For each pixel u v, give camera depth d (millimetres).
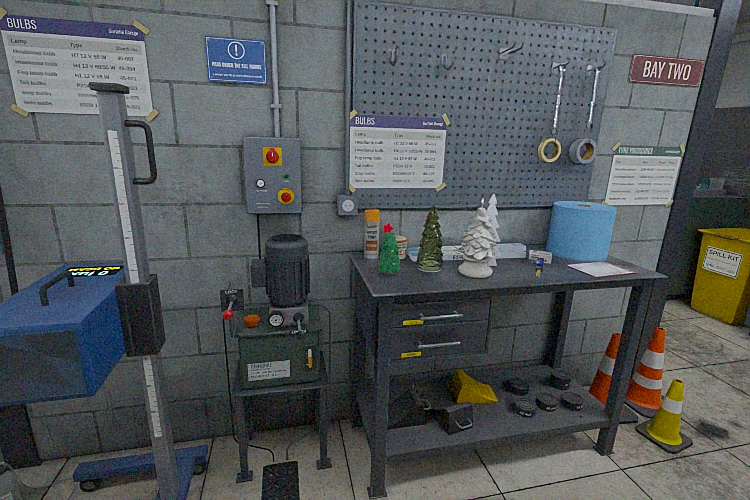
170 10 1360
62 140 1392
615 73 1818
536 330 2134
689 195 2107
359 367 1864
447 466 1738
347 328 1863
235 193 1577
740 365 2616
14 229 1434
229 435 1876
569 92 1772
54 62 1322
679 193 2088
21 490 1561
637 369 2205
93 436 1721
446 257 1677
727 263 3162
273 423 1913
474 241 1444
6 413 1598
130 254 1148
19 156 1376
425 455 1578
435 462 1757
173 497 1408
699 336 2998
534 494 1613
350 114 1575
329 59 1520
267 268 1492
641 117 1916
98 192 1463
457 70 1628
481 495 1601
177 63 1408
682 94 1933
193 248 1598
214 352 1743
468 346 1474
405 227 1788
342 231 1724
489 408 1820
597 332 2242
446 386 1971
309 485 1623
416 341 1416
